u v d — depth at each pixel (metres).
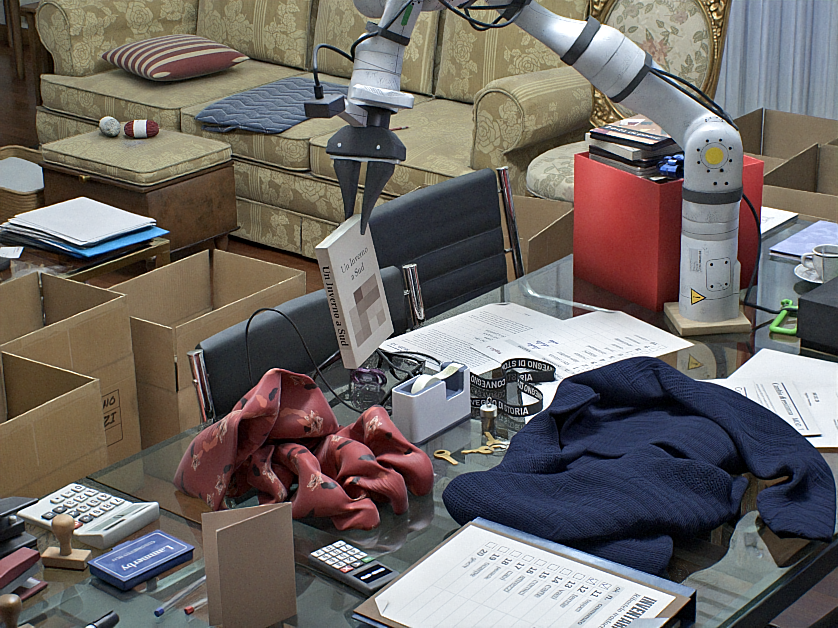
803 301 2.855
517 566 2.153
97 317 3.897
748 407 2.494
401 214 3.362
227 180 5.478
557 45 2.843
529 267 4.492
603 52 2.826
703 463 2.320
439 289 3.467
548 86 5.044
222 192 5.473
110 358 3.956
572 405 2.517
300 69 6.231
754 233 3.118
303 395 2.439
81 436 3.502
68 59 6.153
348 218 2.591
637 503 2.230
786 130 5.525
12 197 5.660
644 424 2.499
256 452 2.420
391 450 2.436
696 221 2.903
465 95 5.724
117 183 5.286
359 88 2.517
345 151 2.587
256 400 2.354
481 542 2.207
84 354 3.888
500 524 2.248
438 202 3.441
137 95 5.907
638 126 3.119
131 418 4.048
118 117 5.936
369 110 2.568
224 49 6.044
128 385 4.019
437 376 2.619
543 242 4.544
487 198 3.533
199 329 4.043
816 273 3.195
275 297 4.233
